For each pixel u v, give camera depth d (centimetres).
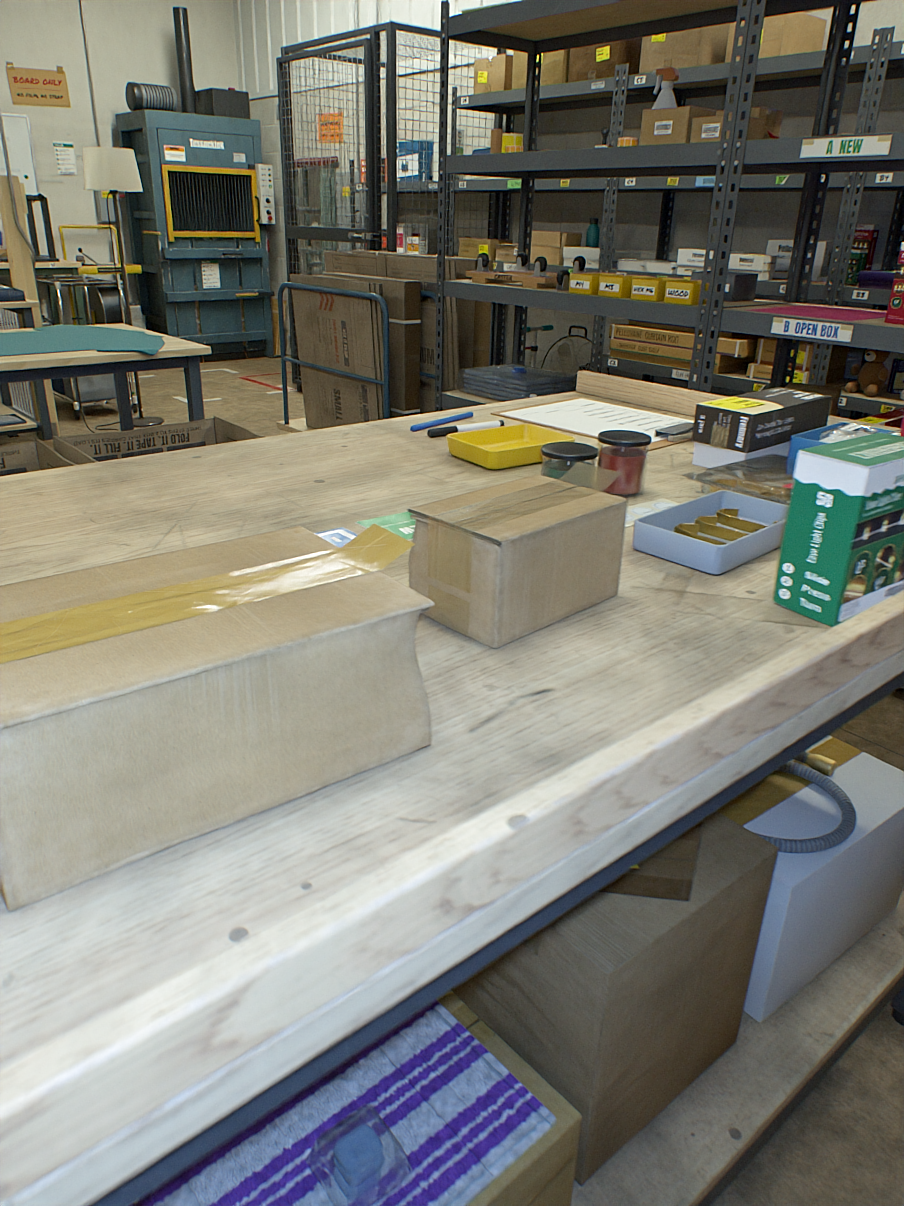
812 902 105.3
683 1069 97.4
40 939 38.5
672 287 257.5
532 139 334.6
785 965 107.0
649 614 72.0
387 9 574.2
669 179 395.9
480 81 475.6
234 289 722.1
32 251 435.5
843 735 215.6
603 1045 81.8
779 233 411.4
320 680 46.2
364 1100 78.3
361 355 373.6
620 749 46.3
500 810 41.3
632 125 457.4
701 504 93.2
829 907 109.7
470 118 543.0
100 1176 30.4
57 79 649.5
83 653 42.6
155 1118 31.2
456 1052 83.1
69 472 106.7
